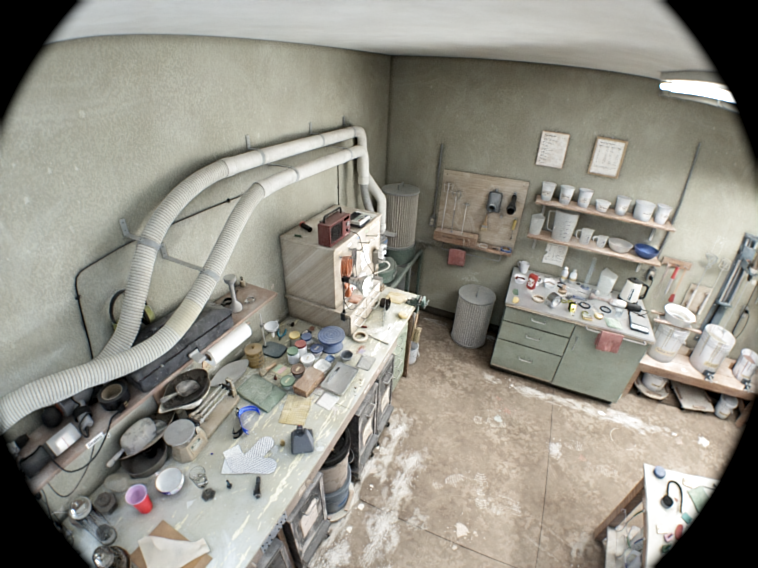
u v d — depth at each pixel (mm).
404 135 3400
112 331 1386
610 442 2712
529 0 662
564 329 2871
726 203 2421
